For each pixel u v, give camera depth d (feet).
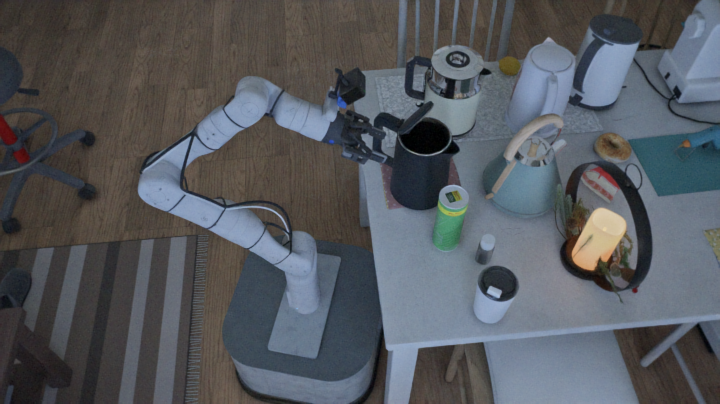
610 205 5.018
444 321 4.403
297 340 5.831
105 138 8.844
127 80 9.597
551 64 4.954
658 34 10.150
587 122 5.576
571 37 10.126
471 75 4.921
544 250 4.760
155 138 8.834
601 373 4.736
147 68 9.766
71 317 7.097
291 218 7.944
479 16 10.496
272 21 10.472
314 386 5.834
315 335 5.860
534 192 4.765
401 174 4.759
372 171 5.266
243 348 5.822
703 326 5.580
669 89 5.848
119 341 6.909
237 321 5.994
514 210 4.875
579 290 4.544
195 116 9.097
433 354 6.793
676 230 4.861
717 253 4.723
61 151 8.699
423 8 10.650
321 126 4.232
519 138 4.459
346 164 8.495
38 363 6.036
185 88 9.471
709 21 5.164
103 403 6.482
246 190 8.234
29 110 8.054
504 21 6.780
